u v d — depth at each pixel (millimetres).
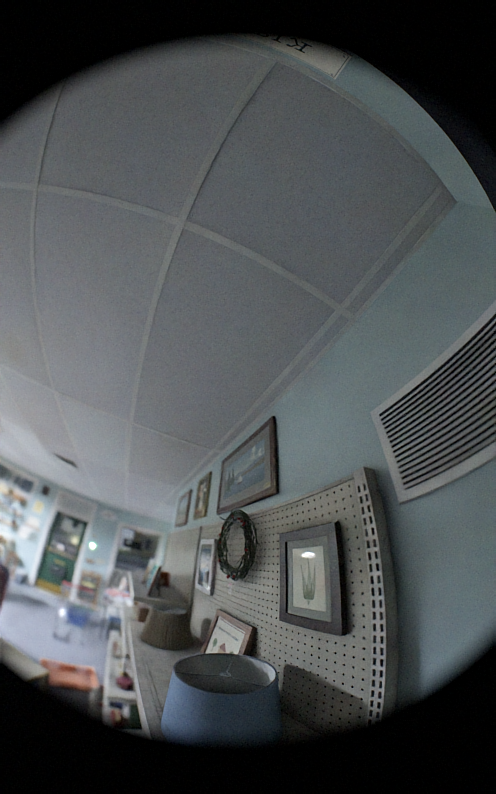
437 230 397
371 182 368
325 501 498
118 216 483
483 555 150
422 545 263
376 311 620
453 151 154
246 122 290
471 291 302
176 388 1055
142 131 291
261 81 187
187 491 2031
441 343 374
